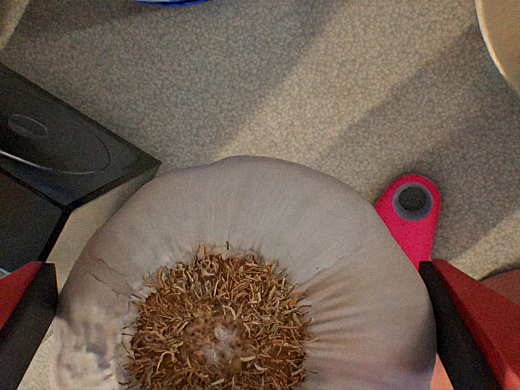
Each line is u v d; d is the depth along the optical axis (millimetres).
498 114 245
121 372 90
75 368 97
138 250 95
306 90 256
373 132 255
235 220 92
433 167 254
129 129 274
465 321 94
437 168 253
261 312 90
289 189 96
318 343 88
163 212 97
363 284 90
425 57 246
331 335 88
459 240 258
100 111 275
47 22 270
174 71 265
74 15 268
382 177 258
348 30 249
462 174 252
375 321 89
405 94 250
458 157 251
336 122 257
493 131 247
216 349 89
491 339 85
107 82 271
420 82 248
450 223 257
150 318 91
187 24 260
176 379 89
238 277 91
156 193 101
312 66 254
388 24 245
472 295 97
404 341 91
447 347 95
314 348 88
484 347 87
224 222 93
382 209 251
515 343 84
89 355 95
